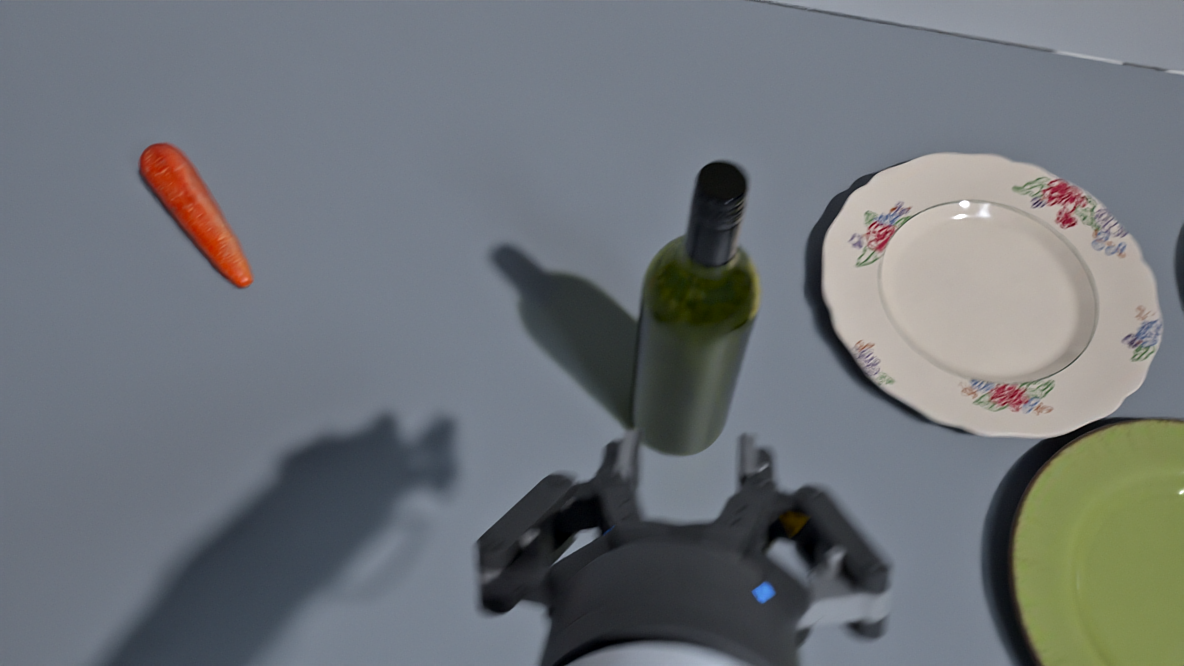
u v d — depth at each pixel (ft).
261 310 2.899
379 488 2.659
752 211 3.070
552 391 2.791
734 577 0.993
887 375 2.742
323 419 2.747
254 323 2.880
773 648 0.938
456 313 2.900
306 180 3.108
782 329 2.885
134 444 2.710
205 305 2.905
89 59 3.321
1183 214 3.077
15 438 2.715
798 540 1.284
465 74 3.306
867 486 2.673
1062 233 2.973
